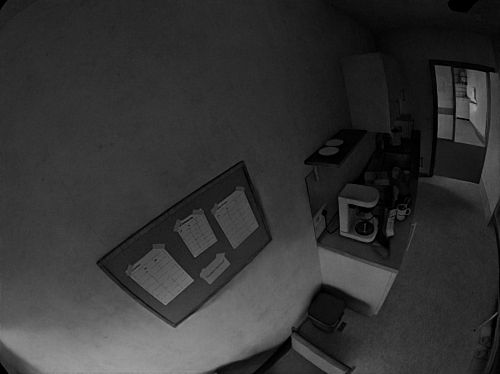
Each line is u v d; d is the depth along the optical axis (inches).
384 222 41.87
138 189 18.00
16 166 7.29
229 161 25.95
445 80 100.40
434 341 29.75
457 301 35.54
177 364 23.25
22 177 8.04
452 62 52.13
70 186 12.50
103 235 15.52
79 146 12.68
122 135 15.79
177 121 19.82
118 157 15.92
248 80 25.54
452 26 34.68
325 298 52.90
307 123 37.56
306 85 35.54
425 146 94.03
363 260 39.85
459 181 83.13
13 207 7.17
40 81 7.46
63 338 9.48
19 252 7.36
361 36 60.52
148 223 19.07
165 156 19.64
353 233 45.65
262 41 25.69
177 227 21.47
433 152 90.86
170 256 21.19
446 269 49.19
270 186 32.66
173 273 21.68
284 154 33.89
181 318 23.06
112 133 14.99
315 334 53.21
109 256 15.59
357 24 57.10
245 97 25.80
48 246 10.57
